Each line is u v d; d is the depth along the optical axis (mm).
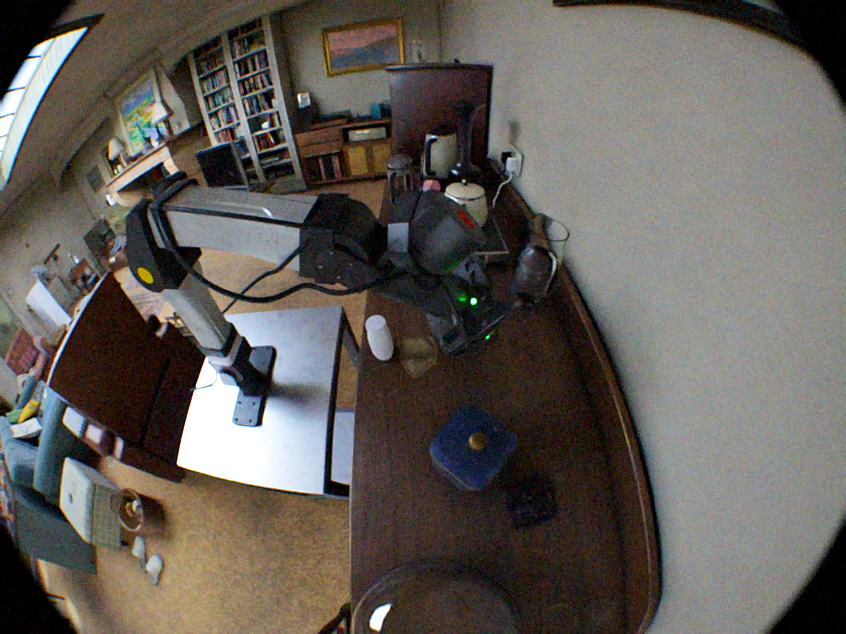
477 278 325
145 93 1326
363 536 326
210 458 405
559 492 354
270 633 509
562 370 502
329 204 226
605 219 431
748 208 130
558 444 409
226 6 945
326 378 536
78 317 455
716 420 186
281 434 455
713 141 149
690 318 250
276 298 187
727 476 142
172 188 179
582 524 310
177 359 1134
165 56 1115
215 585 623
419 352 546
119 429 629
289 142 2649
